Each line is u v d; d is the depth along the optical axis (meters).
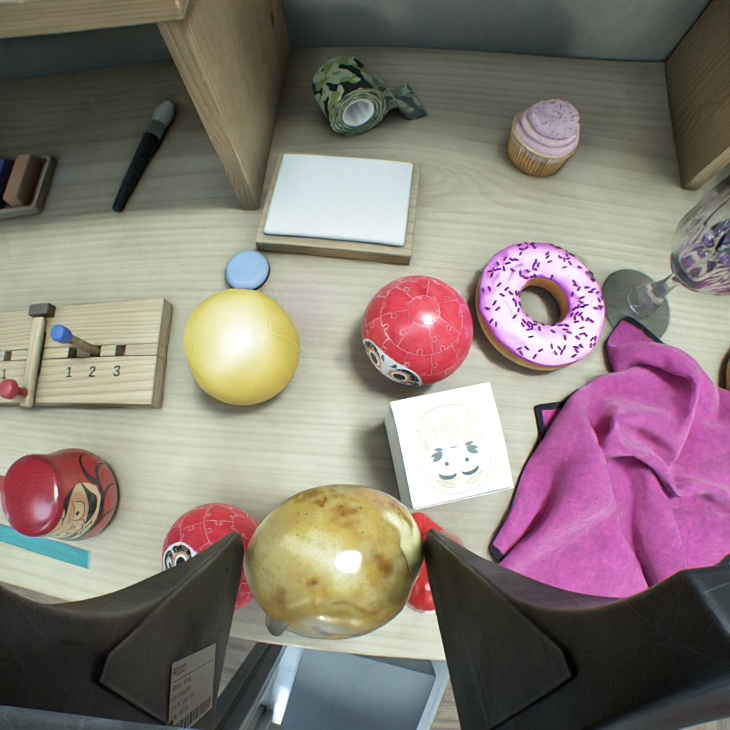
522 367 0.315
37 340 0.323
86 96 0.401
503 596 0.082
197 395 0.335
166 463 0.329
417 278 0.259
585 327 0.281
